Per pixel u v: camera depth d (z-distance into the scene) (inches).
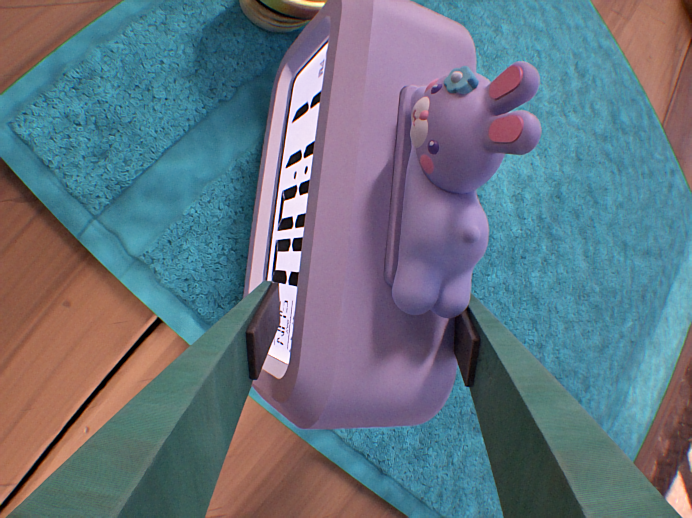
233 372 3.67
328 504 7.60
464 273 4.16
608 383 11.19
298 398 4.37
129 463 2.06
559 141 10.36
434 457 8.44
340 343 4.20
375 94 4.44
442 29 4.90
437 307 4.21
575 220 10.51
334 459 7.50
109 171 6.05
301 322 4.37
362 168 4.35
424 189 4.00
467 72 3.54
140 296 6.23
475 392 4.05
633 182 12.01
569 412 2.60
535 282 9.76
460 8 9.12
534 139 3.17
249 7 6.60
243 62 6.96
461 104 3.56
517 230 9.53
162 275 6.38
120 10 6.04
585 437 2.33
